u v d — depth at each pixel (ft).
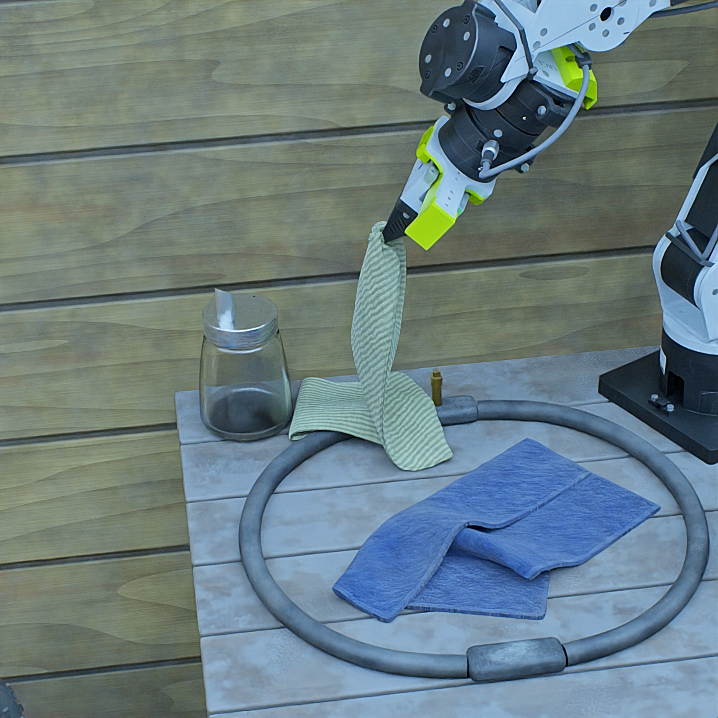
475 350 5.591
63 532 5.729
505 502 4.852
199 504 4.918
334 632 4.384
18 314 5.309
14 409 5.473
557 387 5.355
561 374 5.414
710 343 5.020
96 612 5.910
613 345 5.651
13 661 5.967
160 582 5.883
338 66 5.048
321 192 5.241
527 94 4.363
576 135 5.259
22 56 4.907
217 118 5.078
